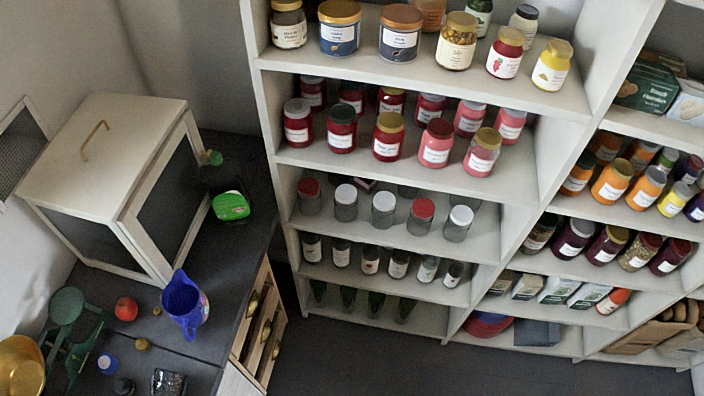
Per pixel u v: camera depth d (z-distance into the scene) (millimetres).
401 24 678
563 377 1733
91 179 778
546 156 921
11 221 795
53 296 855
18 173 818
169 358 914
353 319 1790
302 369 1765
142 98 930
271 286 1510
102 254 948
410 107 1096
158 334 948
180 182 975
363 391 1713
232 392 1180
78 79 942
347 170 967
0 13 652
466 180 950
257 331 1405
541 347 1709
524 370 1762
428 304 1837
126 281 1029
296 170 1221
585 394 1677
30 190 758
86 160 807
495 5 831
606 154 953
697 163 903
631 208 912
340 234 1210
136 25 1062
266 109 865
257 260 1083
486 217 1253
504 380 1737
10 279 806
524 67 764
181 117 915
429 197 1294
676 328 1340
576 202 919
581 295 1336
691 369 1698
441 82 721
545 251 1183
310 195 1162
